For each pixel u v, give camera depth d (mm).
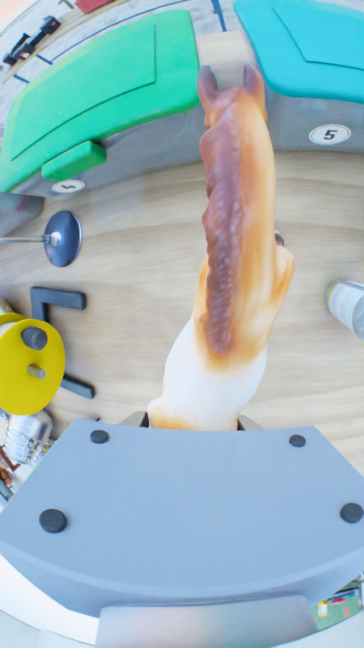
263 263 62
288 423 225
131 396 267
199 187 181
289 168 157
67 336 268
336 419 210
